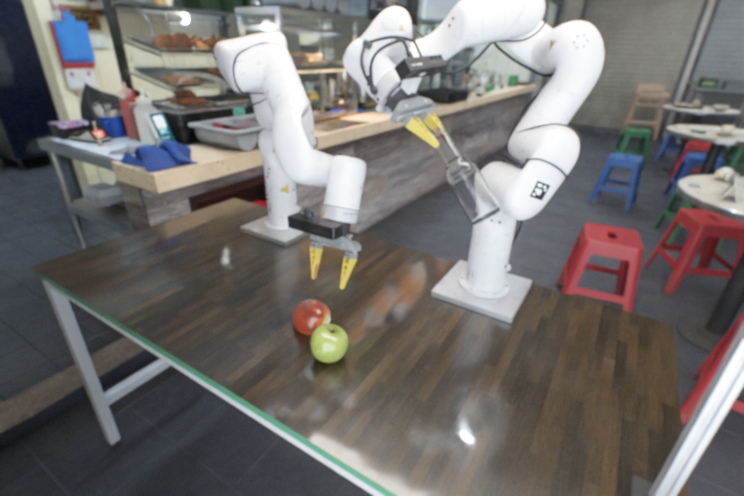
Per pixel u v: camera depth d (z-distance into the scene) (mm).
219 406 1583
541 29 795
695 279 2588
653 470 599
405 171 3488
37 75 4197
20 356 1804
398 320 915
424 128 758
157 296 977
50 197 3637
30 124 4255
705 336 2025
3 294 2240
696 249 2296
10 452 1384
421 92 3618
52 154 1968
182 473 1332
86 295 973
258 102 1078
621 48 6908
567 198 3981
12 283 2341
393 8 770
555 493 564
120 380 1691
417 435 643
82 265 1103
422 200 3819
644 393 735
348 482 1319
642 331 901
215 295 987
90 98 1977
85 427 1481
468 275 1001
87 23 2888
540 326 908
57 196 3665
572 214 3586
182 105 1916
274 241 1255
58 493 1263
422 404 699
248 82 855
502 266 957
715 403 453
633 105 6979
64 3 2756
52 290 1111
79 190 3423
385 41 773
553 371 780
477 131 4851
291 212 1299
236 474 1334
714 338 1999
